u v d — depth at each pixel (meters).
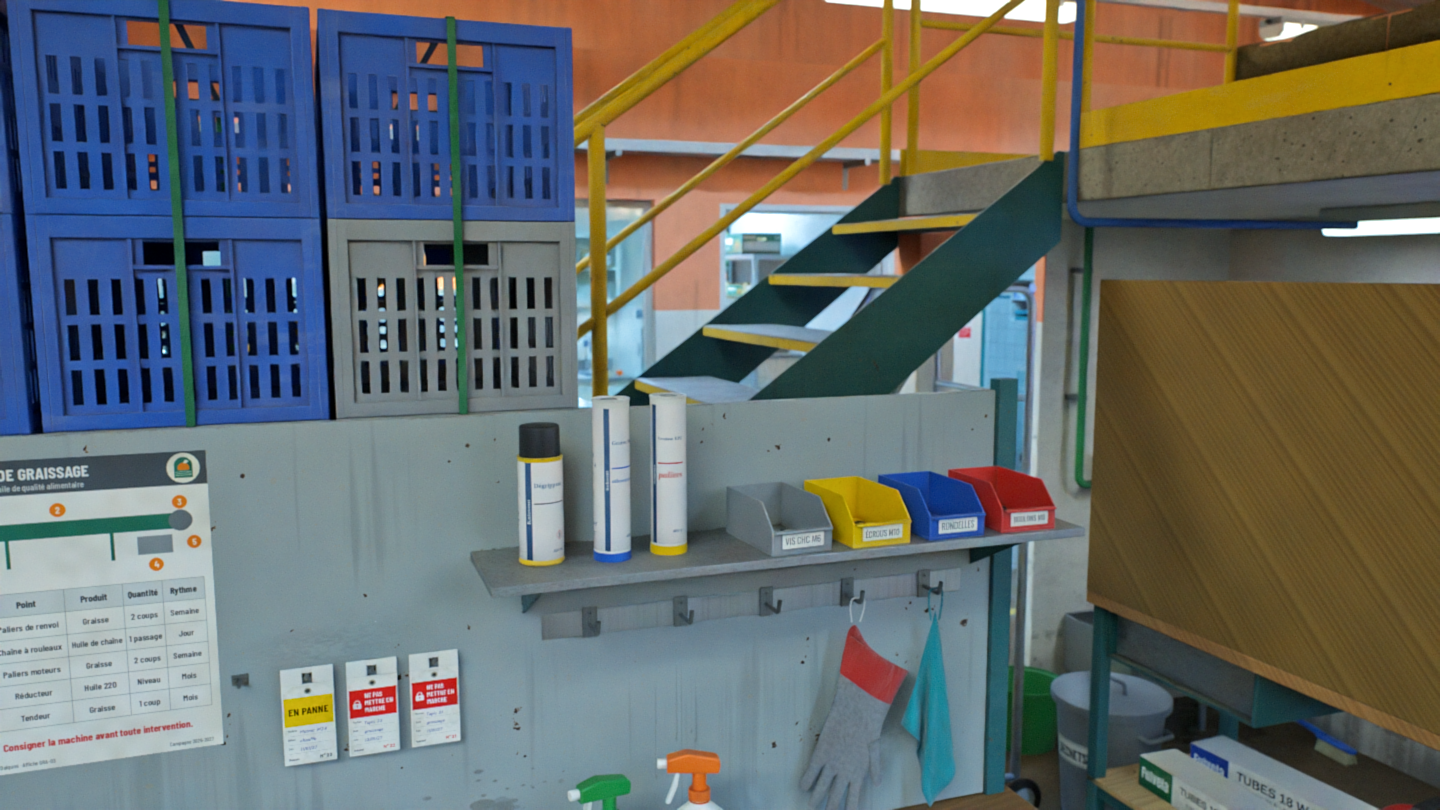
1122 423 3.002
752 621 1.804
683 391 3.381
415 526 1.594
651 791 1.778
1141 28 11.404
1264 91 2.511
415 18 1.557
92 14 1.425
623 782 1.629
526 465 1.526
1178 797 3.023
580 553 1.612
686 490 1.617
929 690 1.883
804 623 1.839
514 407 1.674
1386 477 2.274
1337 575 2.393
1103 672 3.173
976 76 5.926
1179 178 2.761
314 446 1.532
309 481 1.535
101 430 1.481
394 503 1.580
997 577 1.953
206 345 1.947
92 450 1.437
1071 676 3.703
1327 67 2.357
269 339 1.982
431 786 1.650
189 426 1.511
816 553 1.610
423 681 1.610
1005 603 1.966
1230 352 2.640
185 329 1.494
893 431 1.853
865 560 1.865
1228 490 2.666
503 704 1.673
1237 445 2.634
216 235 1.499
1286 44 4.259
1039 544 4.407
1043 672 4.269
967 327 6.097
